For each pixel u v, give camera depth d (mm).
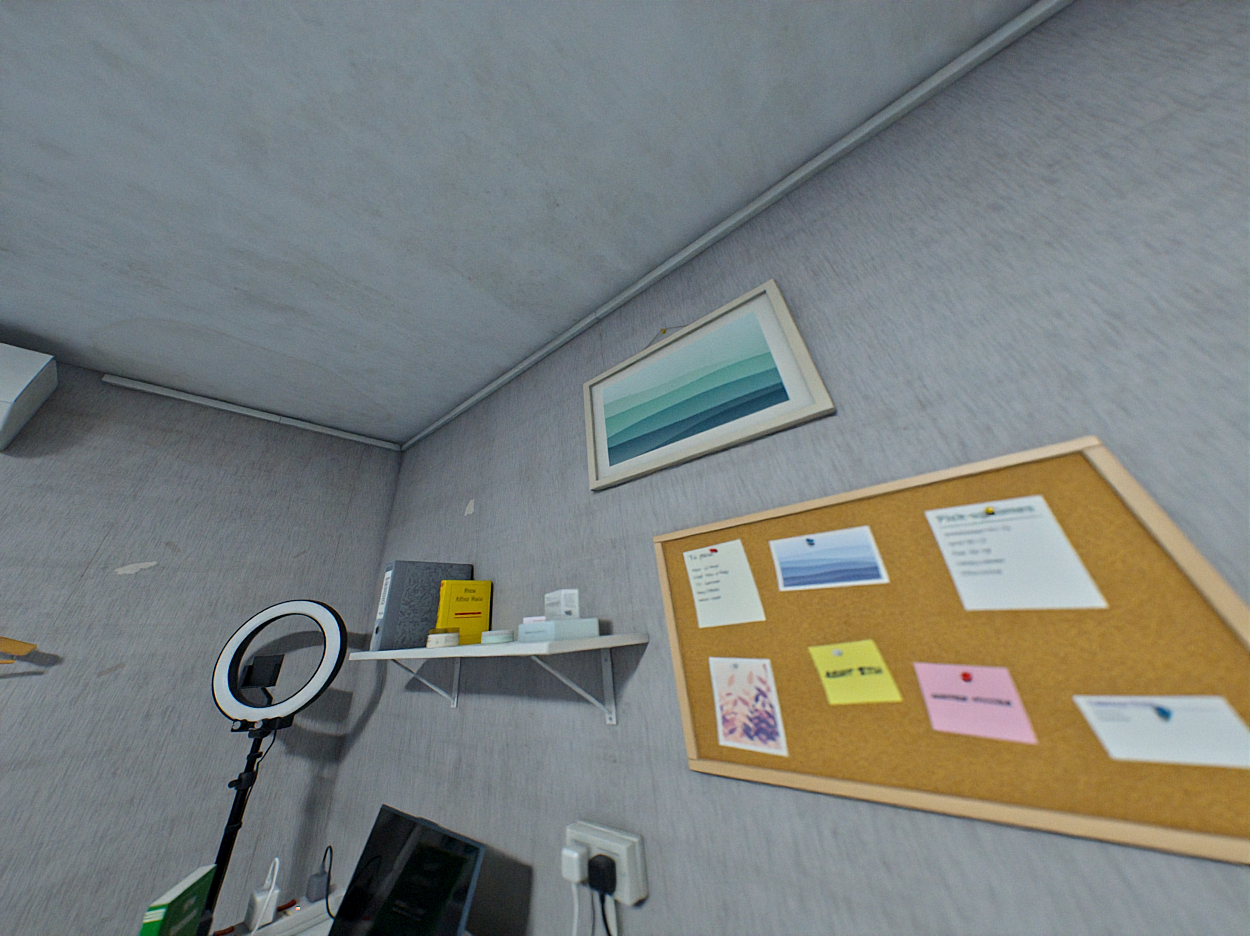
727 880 500
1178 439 388
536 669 833
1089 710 360
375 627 925
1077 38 573
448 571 1055
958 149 631
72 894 861
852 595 508
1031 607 397
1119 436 414
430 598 994
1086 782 349
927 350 560
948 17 627
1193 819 312
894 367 580
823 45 648
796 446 635
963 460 491
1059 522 413
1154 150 475
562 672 785
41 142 696
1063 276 490
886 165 705
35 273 924
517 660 879
